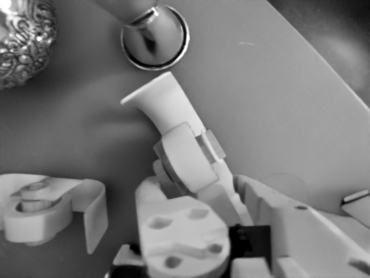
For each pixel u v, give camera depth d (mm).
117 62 134
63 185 130
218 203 100
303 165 138
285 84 131
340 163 136
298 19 995
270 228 52
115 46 133
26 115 142
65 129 142
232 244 51
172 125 136
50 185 118
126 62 134
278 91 132
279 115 134
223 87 133
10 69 100
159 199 85
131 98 91
